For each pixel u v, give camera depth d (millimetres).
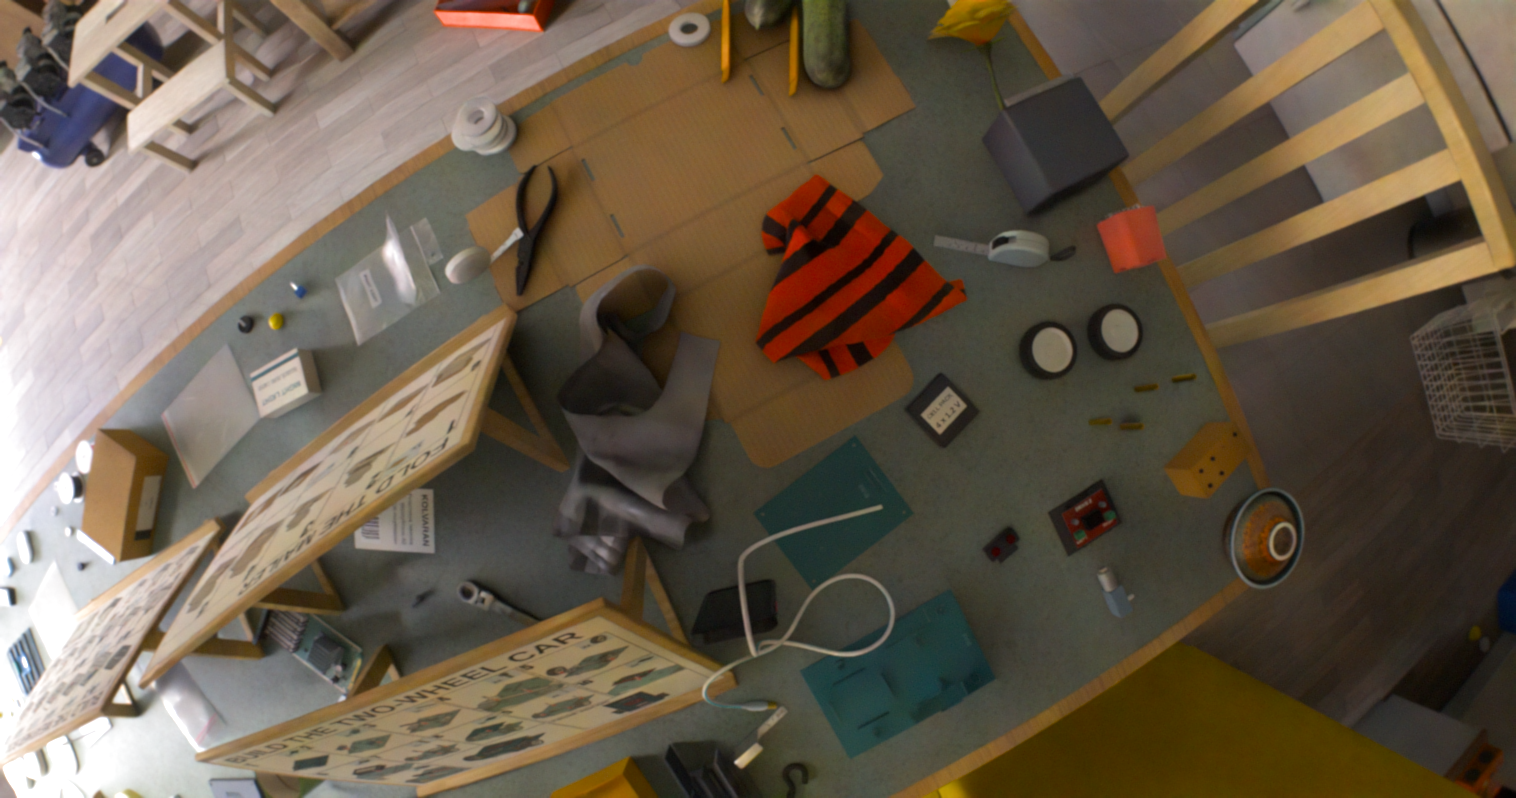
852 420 668
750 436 668
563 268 671
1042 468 670
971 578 667
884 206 676
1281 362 1415
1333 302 623
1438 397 1412
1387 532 1404
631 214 672
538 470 670
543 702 506
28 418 1412
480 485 669
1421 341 1401
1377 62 992
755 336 670
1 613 664
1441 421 1411
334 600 655
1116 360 672
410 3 1435
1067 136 602
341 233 676
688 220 673
